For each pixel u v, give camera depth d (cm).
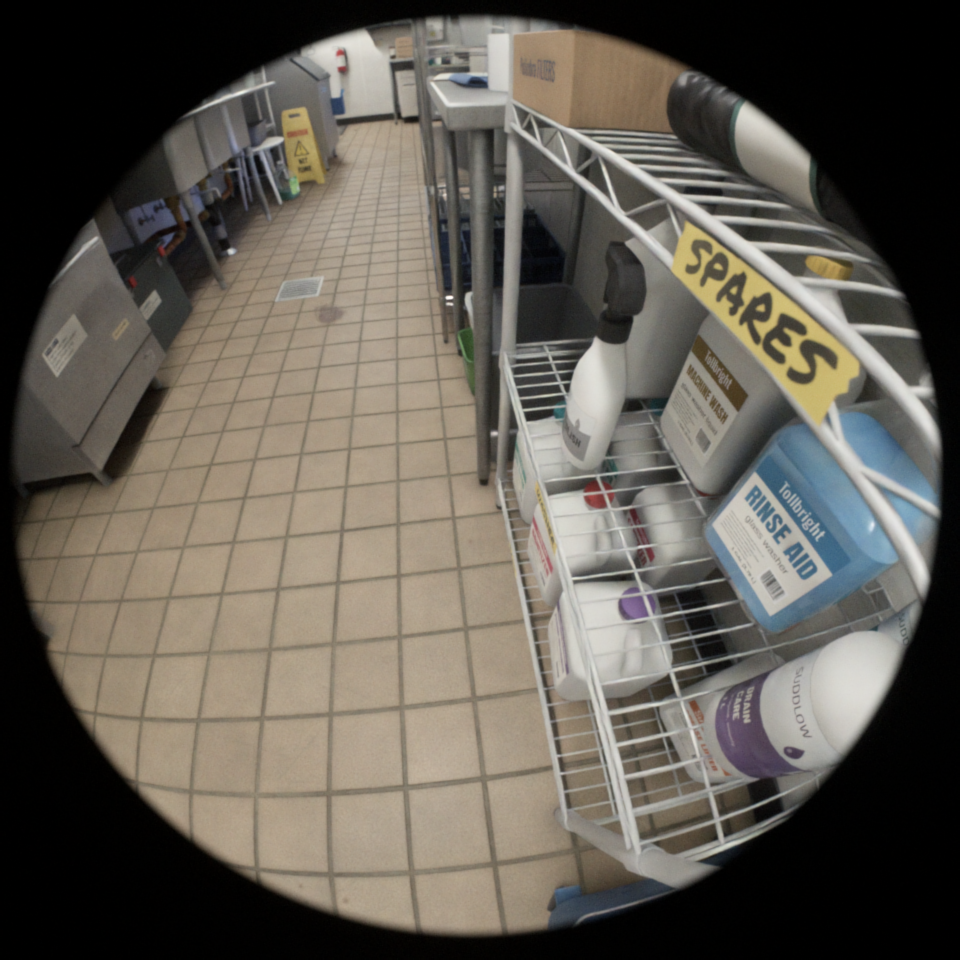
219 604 96.2
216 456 126.9
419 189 295.9
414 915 58.1
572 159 126.0
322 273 206.4
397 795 71.7
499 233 167.9
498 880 62.4
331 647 89.8
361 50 459.8
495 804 70.6
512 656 88.1
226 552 105.1
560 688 65.6
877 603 42.7
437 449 126.6
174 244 175.0
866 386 43.8
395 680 85.3
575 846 65.6
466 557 103.2
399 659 88.3
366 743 77.5
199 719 79.4
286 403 141.9
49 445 98.4
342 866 63.5
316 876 61.9
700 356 46.0
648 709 80.1
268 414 138.9
